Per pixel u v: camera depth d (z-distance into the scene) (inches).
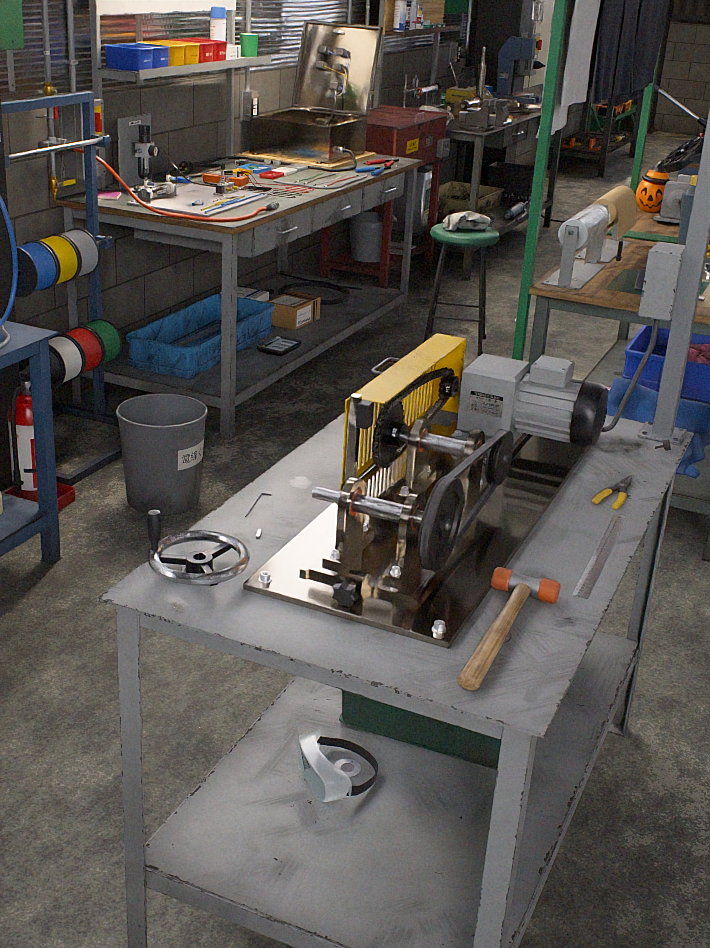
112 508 151.91
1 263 142.98
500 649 68.26
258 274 237.82
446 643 67.87
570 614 72.38
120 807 100.11
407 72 286.78
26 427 143.85
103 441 171.69
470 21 317.15
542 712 62.80
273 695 116.27
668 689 121.25
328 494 75.54
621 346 202.00
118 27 177.58
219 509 82.88
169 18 189.32
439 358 91.73
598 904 93.01
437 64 292.54
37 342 124.48
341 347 218.34
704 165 90.87
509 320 240.92
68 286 177.01
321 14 237.99
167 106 194.37
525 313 145.41
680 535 154.29
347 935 75.54
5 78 157.44
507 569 74.23
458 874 81.12
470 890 79.80
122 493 156.14
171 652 122.19
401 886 79.77
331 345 203.20
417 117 245.61
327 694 99.71
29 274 149.05
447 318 217.33
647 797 105.32
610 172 418.63
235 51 197.41
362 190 201.04
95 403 177.23
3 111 143.33
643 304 95.80
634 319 140.57
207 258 217.53
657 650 128.04
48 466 132.59
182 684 117.08
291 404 189.87
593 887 94.68
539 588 72.95
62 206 174.71
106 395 188.77
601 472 92.82
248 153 212.79
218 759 106.71
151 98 189.64
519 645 68.78
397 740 94.47
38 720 110.43
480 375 92.46
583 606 73.37
